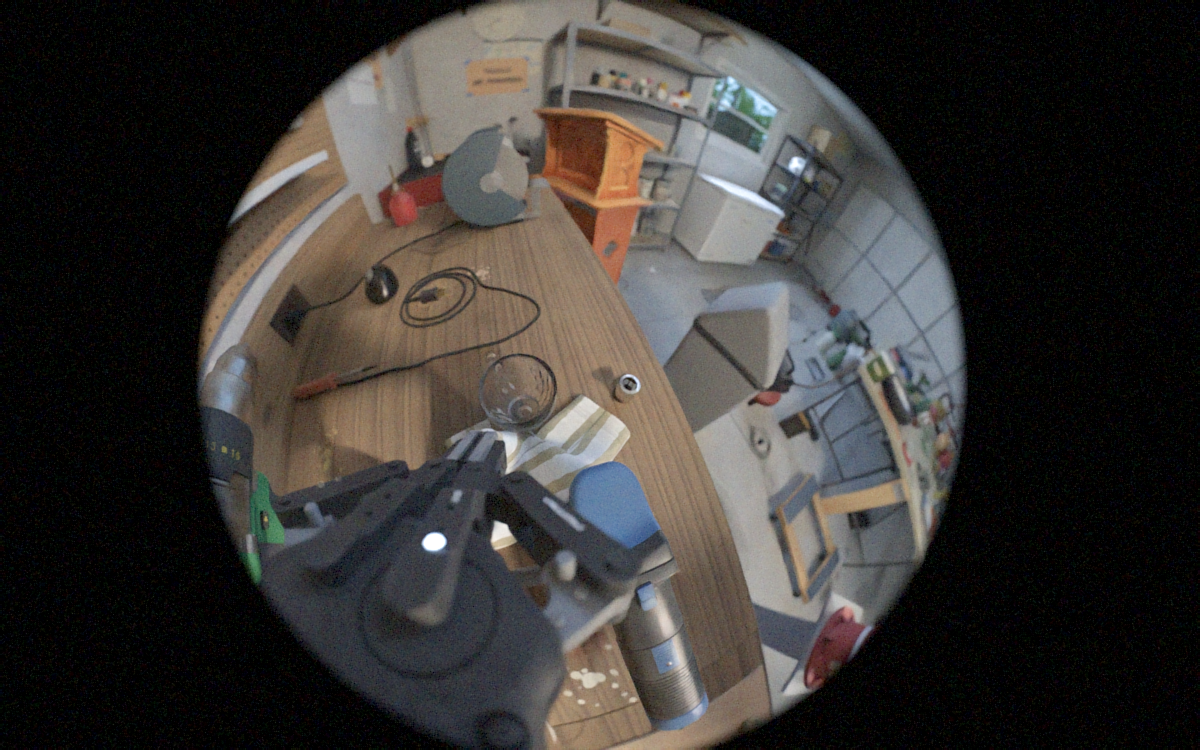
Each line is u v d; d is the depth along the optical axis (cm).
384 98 35.2
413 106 62.8
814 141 107.1
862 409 154.1
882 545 77.2
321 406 22.9
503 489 7.5
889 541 77.1
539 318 34.5
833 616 15.8
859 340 198.7
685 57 53.8
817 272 277.7
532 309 35.3
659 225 231.3
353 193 40.5
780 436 128.2
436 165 71.2
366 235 47.2
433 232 46.5
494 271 39.3
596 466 15.7
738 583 18.6
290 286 21.8
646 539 12.6
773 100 86.1
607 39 53.2
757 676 10.3
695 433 124.2
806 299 238.4
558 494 19.7
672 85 92.6
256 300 15.2
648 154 122.8
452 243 43.8
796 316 206.8
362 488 5.7
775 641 23.7
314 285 29.0
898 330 152.7
